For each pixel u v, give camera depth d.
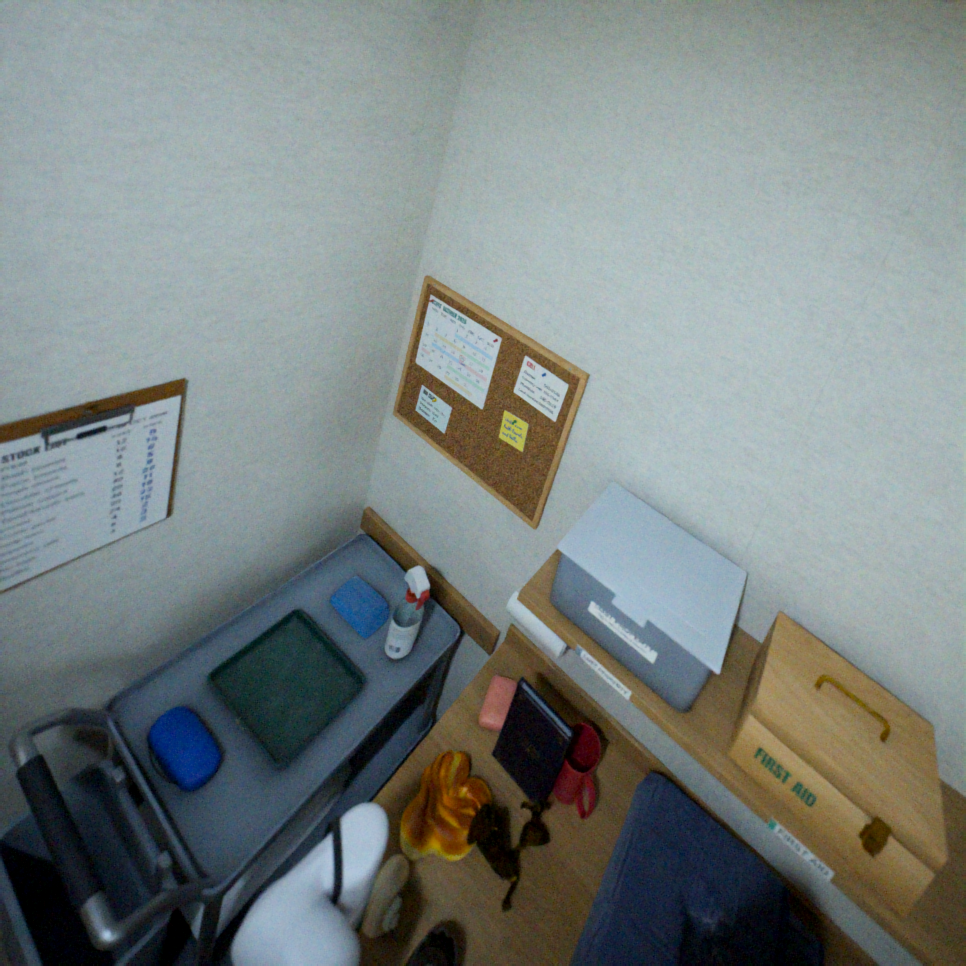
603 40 0.939
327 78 0.853
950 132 0.702
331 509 1.286
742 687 0.804
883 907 0.607
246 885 0.926
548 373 1.048
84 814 0.868
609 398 0.997
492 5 1.051
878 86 0.738
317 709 0.984
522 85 1.032
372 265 1.093
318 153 0.891
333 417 1.168
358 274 1.070
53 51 0.575
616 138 0.943
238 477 1.009
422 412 1.238
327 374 1.103
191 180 0.741
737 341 0.867
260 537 1.119
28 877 0.822
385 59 0.931
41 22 0.559
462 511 1.217
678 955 0.747
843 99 0.761
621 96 0.931
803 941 0.823
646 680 0.753
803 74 0.784
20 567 0.737
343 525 1.352
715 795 0.960
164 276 0.759
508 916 0.787
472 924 0.768
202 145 0.736
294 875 0.556
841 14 0.752
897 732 0.700
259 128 0.792
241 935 0.517
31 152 0.591
